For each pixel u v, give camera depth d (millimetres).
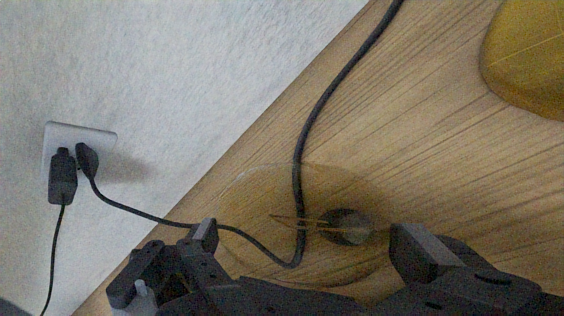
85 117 214
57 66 176
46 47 165
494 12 111
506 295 56
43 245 429
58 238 410
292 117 196
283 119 203
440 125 123
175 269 127
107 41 165
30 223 361
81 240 424
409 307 56
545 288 94
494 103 109
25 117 210
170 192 321
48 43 163
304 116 187
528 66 95
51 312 945
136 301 101
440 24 126
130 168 275
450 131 120
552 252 94
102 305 622
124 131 231
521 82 96
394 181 137
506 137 105
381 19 146
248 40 171
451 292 56
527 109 99
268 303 74
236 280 88
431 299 56
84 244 439
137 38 165
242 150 241
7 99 195
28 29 156
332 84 167
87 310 762
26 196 305
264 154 217
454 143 118
